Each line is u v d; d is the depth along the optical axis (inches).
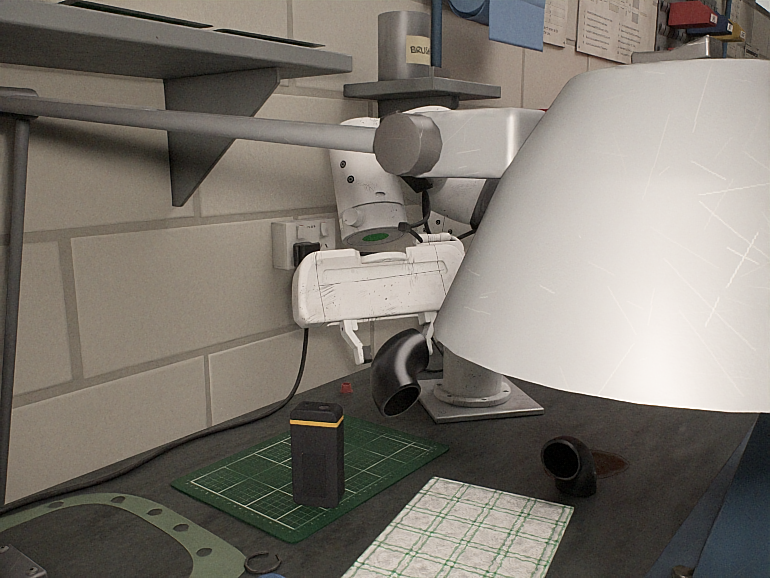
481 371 42.08
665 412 42.16
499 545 27.60
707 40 7.64
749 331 6.16
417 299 29.22
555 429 39.57
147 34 25.40
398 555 26.94
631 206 6.68
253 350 44.55
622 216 6.69
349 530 29.04
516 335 7.06
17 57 29.27
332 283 28.36
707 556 21.68
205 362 41.73
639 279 6.47
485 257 7.94
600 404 43.50
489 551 27.19
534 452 36.53
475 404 41.82
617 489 32.53
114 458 37.62
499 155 9.13
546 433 39.00
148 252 37.79
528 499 31.24
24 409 33.54
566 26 73.77
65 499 31.87
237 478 33.55
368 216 28.71
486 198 32.88
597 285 6.65
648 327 6.33
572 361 6.58
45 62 30.75
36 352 33.67
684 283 6.34
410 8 53.17
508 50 65.43
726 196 6.43
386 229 29.13
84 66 32.02
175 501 31.60
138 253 37.32
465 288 8.15
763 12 143.93
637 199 6.66
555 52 73.05
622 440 38.05
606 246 6.70
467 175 9.54
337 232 49.55
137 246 37.23
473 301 7.81
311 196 47.09
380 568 26.10
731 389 6.05
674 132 6.77
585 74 7.83
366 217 28.72
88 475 34.27
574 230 6.94
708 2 112.17
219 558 27.06
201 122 12.26
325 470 30.28
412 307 29.08
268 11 42.34
